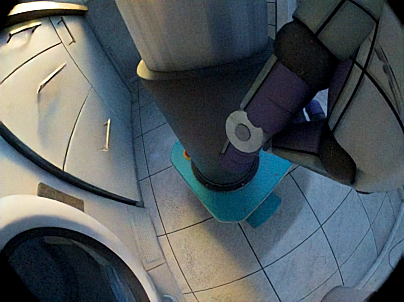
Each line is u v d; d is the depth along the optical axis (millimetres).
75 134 272
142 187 614
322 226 334
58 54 206
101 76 530
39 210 77
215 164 214
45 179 137
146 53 90
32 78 112
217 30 66
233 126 51
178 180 601
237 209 295
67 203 157
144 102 1010
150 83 102
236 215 288
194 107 112
